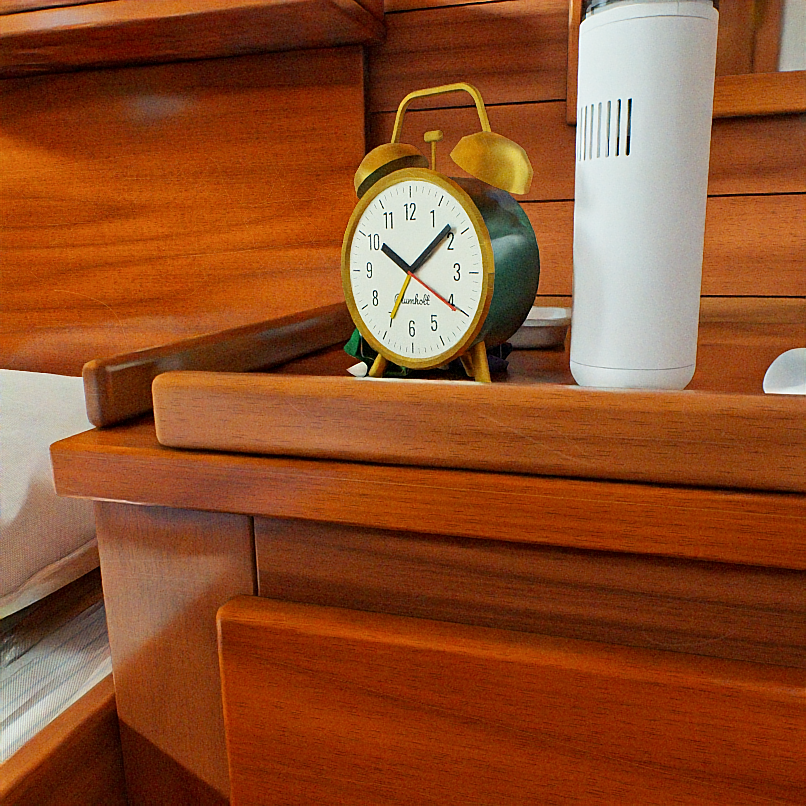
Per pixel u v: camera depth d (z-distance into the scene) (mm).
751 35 623
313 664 301
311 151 744
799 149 640
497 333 385
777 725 252
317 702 304
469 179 386
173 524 331
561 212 707
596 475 251
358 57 711
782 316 672
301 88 733
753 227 663
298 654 302
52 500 472
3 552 424
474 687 282
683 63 319
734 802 262
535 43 682
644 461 243
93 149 814
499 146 349
